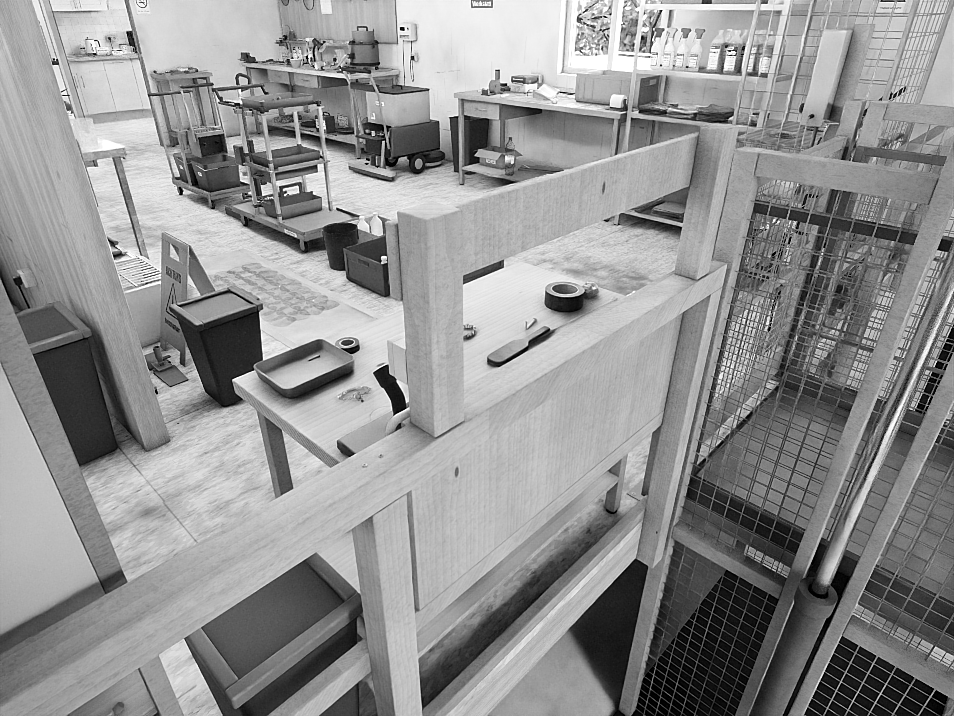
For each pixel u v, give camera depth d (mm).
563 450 1520
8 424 646
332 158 7198
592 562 1952
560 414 1441
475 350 1594
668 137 5149
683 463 2078
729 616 3306
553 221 1147
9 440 652
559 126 5857
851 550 2039
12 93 1907
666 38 4274
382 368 1251
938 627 1773
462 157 5980
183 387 2925
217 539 825
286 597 1284
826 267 2566
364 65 6874
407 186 6089
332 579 1308
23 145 2056
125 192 3482
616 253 4446
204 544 818
